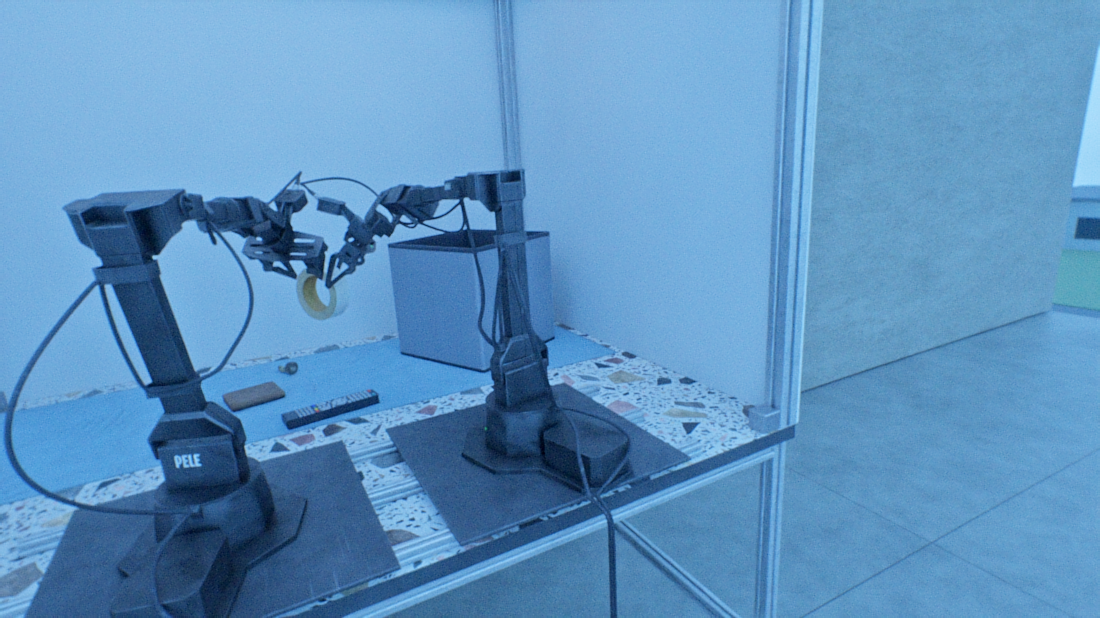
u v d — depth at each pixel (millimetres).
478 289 1302
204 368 1499
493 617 1542
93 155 1312
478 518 754
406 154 1649
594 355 1427
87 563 709
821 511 1908
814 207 2610
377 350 1565
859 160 2693
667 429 1023
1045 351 3186
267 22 1425
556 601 1586
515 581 1671
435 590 734
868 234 2830
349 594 668
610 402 1151
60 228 1308
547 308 1532
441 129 1683
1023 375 2888
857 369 3004
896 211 2899
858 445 2310
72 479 966
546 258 1506
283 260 1008
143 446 1071
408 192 1034
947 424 2438
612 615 772
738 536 1809
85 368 1379
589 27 1360
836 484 2054
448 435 992
